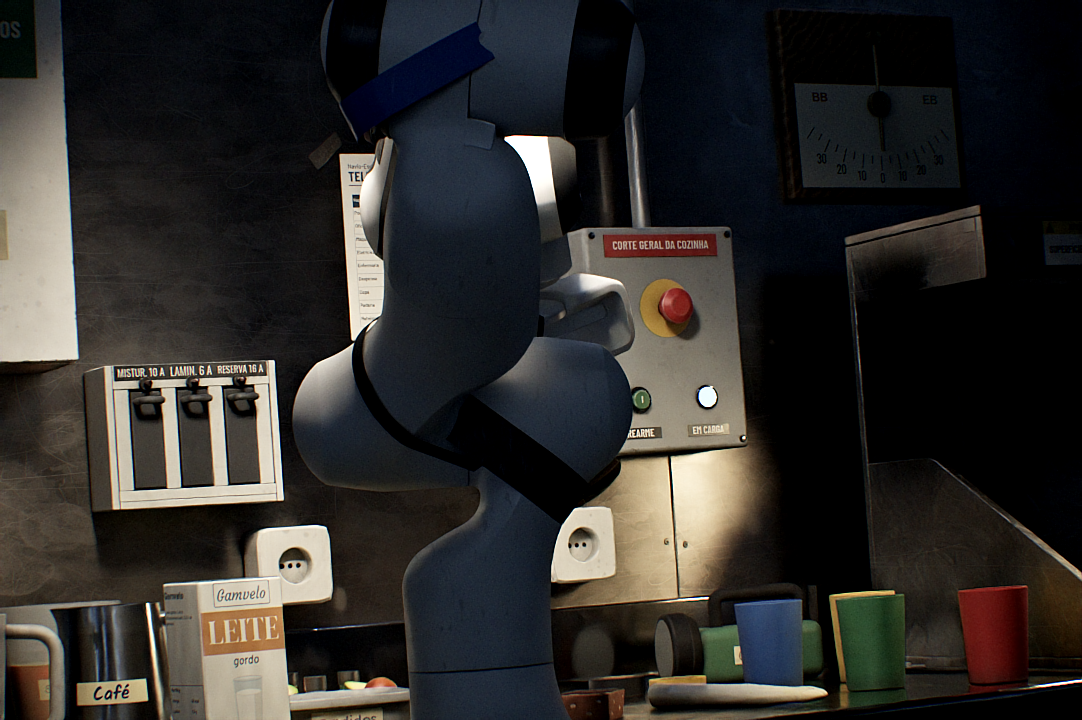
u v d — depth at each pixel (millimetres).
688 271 2937
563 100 1676
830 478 3084
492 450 1871
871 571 2971
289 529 2712
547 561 1900
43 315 2516
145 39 2743
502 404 1875
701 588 2988
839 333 3110
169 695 2273
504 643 1864
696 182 3039
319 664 2739
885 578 2946
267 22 2810
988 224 2767
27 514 2633
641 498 2963
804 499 3065
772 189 3087
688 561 2984
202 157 2760
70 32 2705
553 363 1890
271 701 2179
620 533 2946
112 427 2604
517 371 1884
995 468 3057
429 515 2840
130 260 2712
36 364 2526
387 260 1743
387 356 1821
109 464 2601
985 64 3255
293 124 2812
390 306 1779
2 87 2520
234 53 2789
